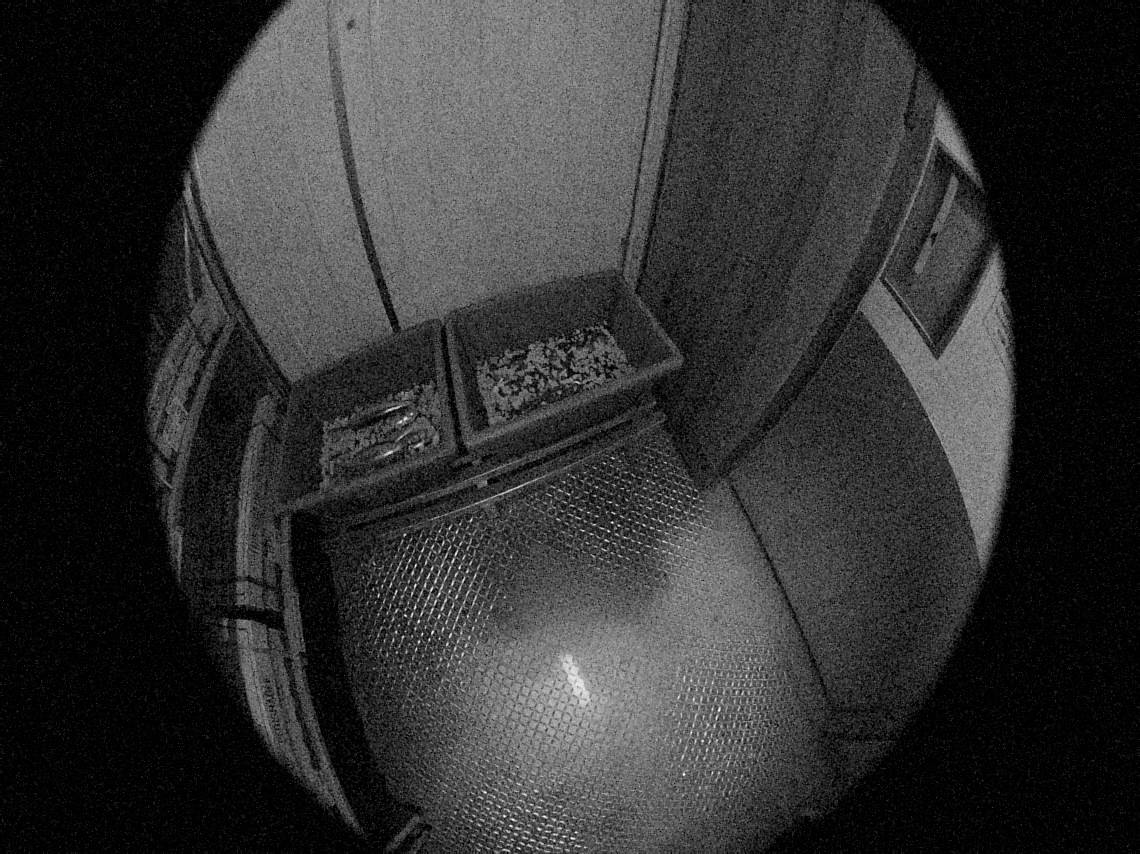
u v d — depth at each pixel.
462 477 0.766
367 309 0.668
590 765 0.449
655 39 0.473
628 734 0.517
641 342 0.894
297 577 0.571
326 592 0.594
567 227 0.839
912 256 0.260
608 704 0.582
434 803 0.262
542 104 0.541
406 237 0.612
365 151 0.404
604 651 0.685
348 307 0.623
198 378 0.179
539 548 0.861
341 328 0.646
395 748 0.355
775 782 0.280
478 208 0.668
